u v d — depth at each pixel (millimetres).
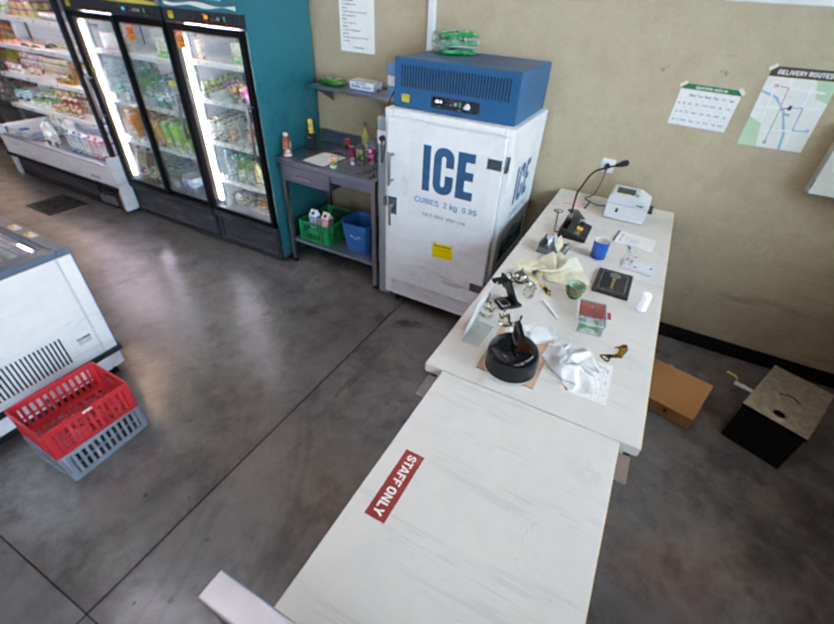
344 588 950
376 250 3319
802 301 2685
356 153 3435
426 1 2790
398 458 1217
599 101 2632
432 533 1055
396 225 2912
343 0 3034
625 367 1566
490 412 1367
